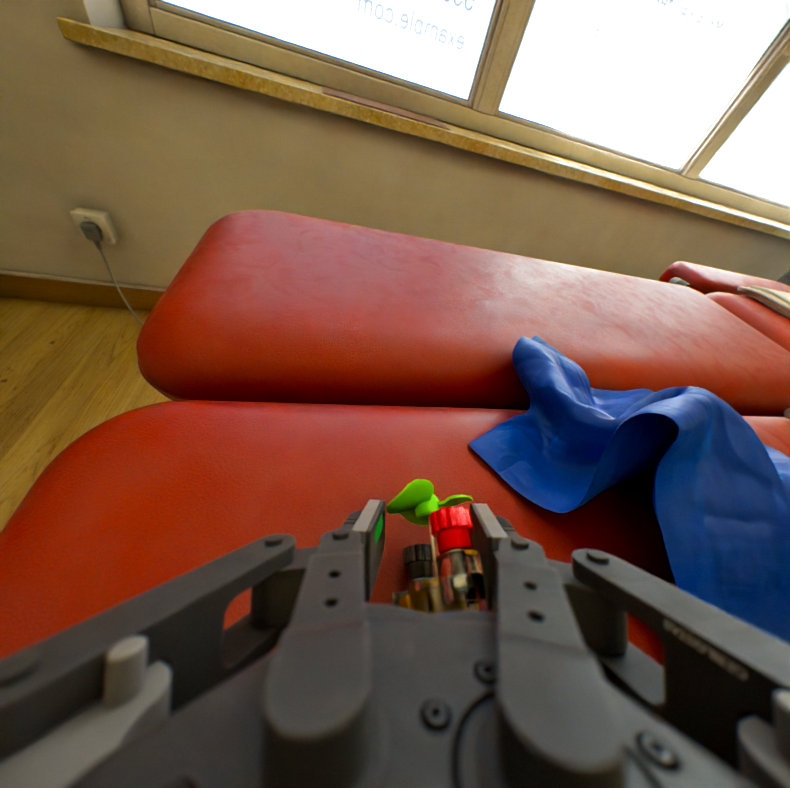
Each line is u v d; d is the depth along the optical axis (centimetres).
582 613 7.4
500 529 10.0
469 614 6.0
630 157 114.1
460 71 91.3
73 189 84.1
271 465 17.4
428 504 13.7
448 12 82.4
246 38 79.2
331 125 81.8
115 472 15.4
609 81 98.0
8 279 97.7
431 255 42.9
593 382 33.3
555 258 121.6
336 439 19.6
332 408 22.3
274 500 16.1
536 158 91.5
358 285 32.8
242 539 14.6
